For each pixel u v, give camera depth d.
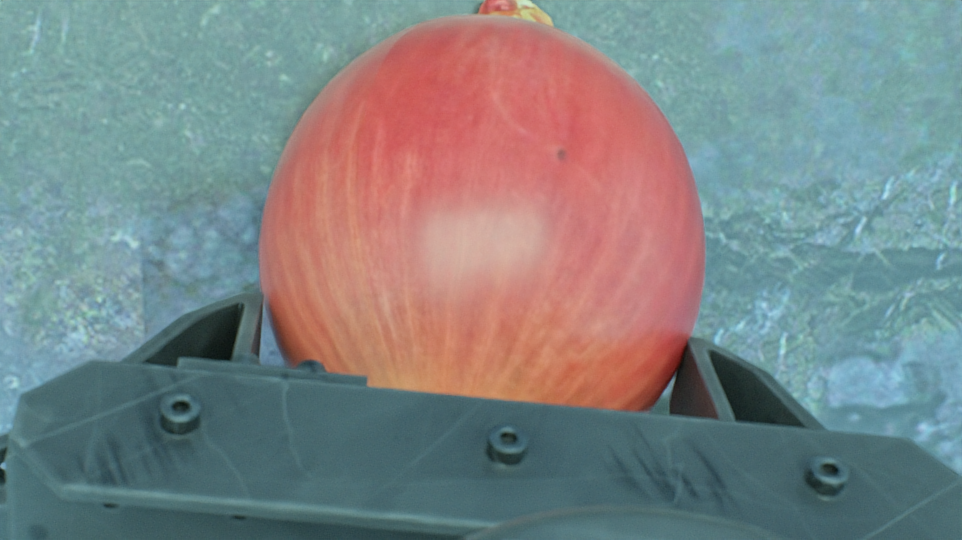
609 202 0.285
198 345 0.292
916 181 0.358
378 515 0.219
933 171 0.358
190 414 0.224
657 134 0.299
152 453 0.222
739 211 0.356
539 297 0.280
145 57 0.342
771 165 0.355
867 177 0.357
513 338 0.280
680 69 0.351
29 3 0.339
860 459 0.235
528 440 0.231
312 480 0.222
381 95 0.290
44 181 0.343
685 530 0.163
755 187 0.355
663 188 0.293
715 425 0.237
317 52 0.345
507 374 0.280
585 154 0.285
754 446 0.235
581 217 0.282
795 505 0.228
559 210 0.281
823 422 0.362
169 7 0.341
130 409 0.227
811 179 0.356
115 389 0.229
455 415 0.233
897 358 0.362
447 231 0.279
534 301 0.280
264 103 0.345
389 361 0.282
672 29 0.350
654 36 0.350
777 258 0.357
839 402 0.362
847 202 0.357
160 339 0.283
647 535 0.161
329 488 0.221
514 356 0.280
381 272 0.281
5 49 0.340
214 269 0.348
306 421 0.229
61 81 0.341
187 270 0.348
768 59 0.353
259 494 0.219
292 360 0.299
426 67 0.293
